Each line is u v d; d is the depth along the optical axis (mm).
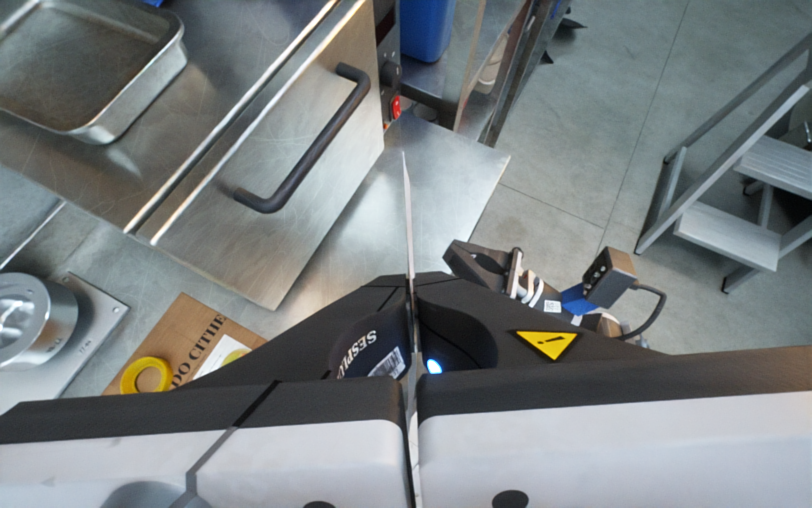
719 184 1613
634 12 2010
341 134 408
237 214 304
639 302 1414
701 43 1929
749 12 2020
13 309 441
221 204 280
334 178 444
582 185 1603
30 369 455
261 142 289
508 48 943
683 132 1714
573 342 52
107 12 290
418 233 537
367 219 545
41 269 493
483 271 320
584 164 1643
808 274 1464
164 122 269
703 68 1864
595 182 1609
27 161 256
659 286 1438
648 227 1532
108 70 282
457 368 75
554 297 320
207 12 312
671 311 1403
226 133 270
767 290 1437
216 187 267
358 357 69
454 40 496
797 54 1098
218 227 289
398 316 77
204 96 278
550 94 1790
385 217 546
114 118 250
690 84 1823
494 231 1517
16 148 259
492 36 658
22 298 439
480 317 64
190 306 490
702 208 1314
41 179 250
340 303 78
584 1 2038
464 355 71
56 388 447
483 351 63
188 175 256
